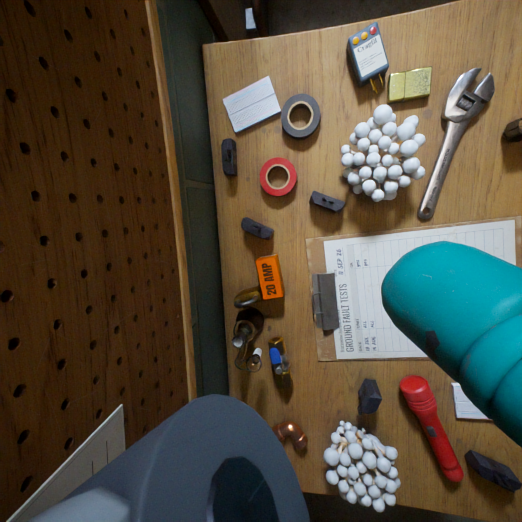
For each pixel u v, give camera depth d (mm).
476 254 72
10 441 180
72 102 223
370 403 533
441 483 595
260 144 545
